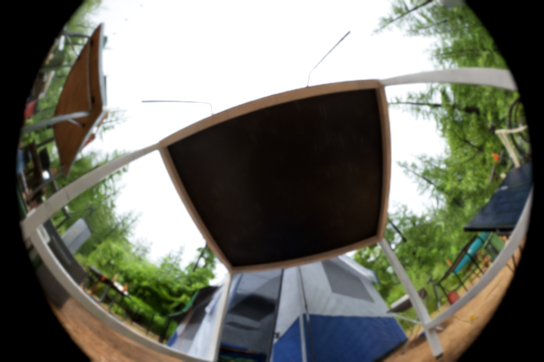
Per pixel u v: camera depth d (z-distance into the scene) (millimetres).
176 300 5219
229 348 1123
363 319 1159
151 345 178
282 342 683
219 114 545
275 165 661
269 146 630
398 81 359
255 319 3065
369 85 483
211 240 817
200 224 763
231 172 675
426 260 6617
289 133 608
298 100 556
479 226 202
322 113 573
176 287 6080
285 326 815
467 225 276
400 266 570
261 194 715
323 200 726
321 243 842
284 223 780
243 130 605
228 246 860
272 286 2847
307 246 850
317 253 878
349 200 727
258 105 533
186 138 614
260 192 711
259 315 3065
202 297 2617
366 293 1889
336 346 651
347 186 696
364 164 652
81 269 231
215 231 814
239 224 788
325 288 1369
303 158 647
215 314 1645
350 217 769
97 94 317
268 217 766
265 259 899
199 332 1397
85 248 6229
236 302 2821
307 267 1535
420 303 332
